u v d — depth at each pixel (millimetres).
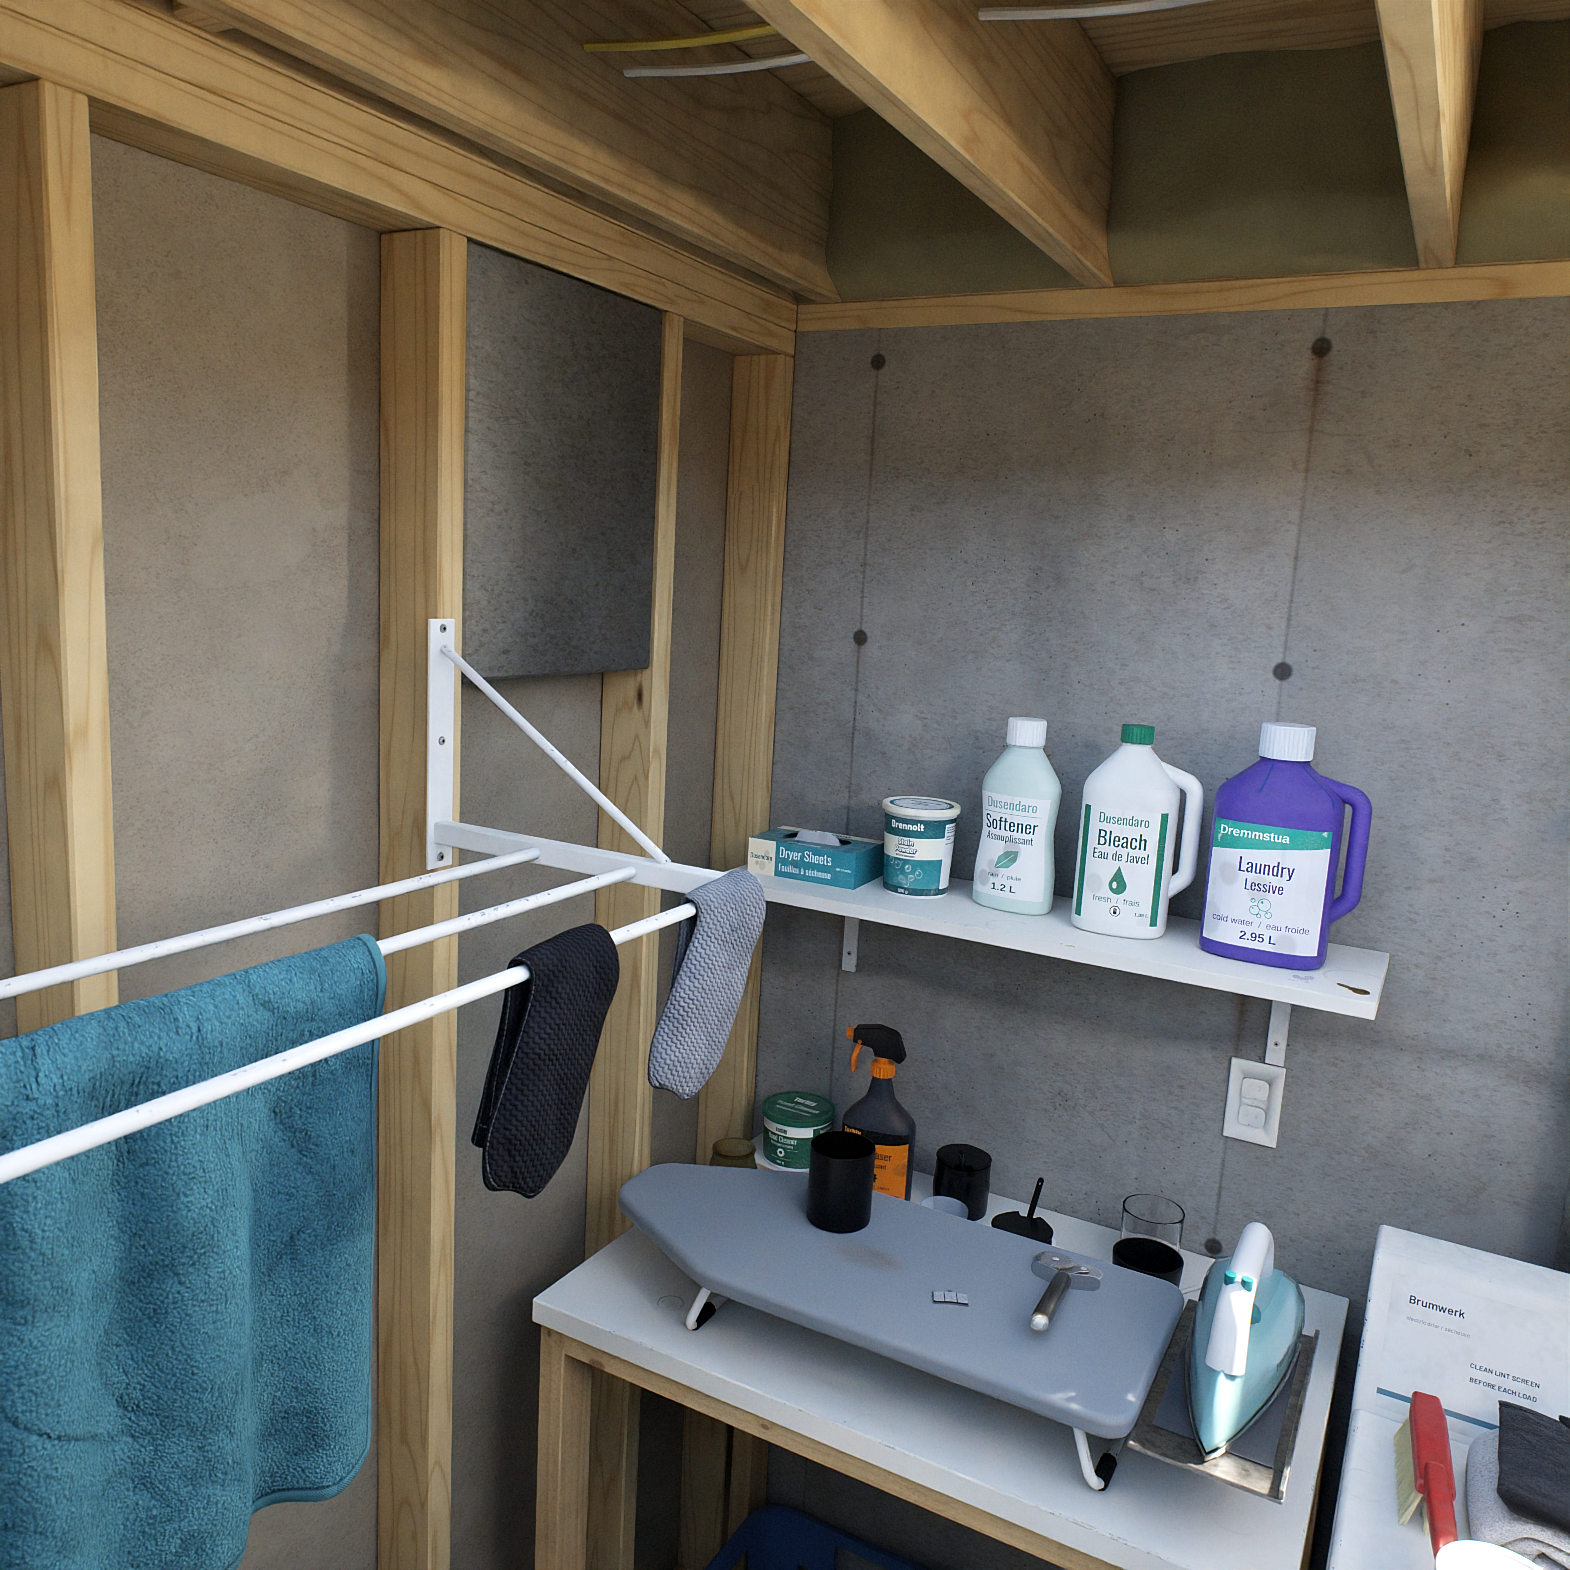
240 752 1236
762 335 1823
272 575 1242
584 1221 1869
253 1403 891
